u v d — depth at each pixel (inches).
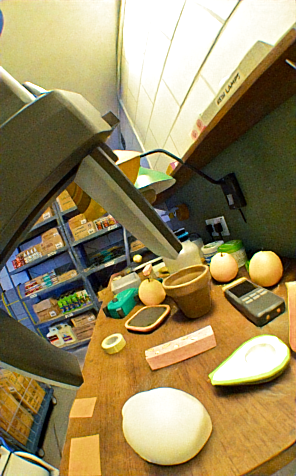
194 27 11.07
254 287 13.28
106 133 2.16
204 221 35.10
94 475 2.79
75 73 33.71
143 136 49.63
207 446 3.81
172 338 13.26
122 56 32.19
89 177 2.53
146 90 32.45
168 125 32.46
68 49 24.06
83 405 7.96
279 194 15.20
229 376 6.21
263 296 11.48
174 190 39.94
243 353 7.19
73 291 82.67
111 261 79.92
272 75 5.90
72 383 2.39
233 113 10.59
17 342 2.12
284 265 15.89
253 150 15.84
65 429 28.76
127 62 32.09
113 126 2.37
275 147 12.99
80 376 2.55
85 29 19.74
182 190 38.96
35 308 75.79
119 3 14.40
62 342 78.89
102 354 14.02
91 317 81.78
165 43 17.22
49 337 76.84
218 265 18.64
